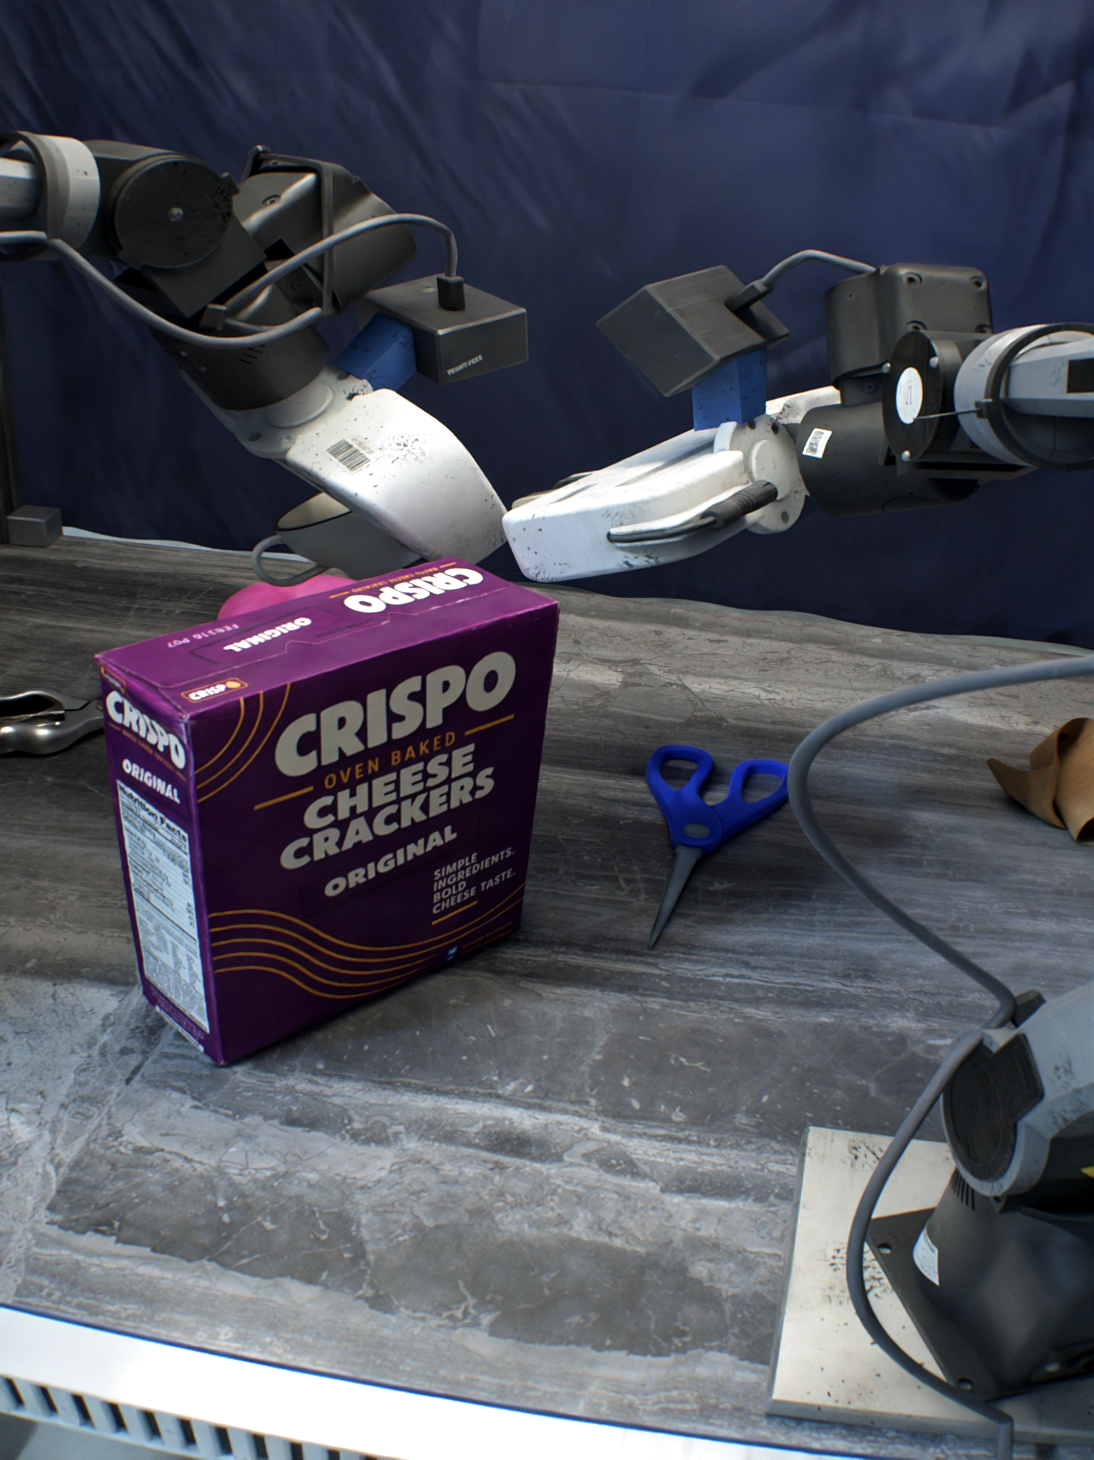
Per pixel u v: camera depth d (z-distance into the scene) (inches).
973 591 39.65
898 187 33.54
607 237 35.42
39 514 42.02
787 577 40.52
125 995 25.72
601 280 36.14
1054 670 12.02
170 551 42.46
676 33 31.83
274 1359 19.16
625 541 22.39
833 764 34.10
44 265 38.48
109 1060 24.23
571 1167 22.82
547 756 33.71
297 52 33.74
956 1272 19.24
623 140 33.81
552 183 34.77
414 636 21.98
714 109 32.97
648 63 32.47
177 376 39.72
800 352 36.36
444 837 24.54
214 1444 18.87
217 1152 22.59
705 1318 20.26
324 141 35.13
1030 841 31.71
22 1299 19.66
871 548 39.27
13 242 19.70
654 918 28.14
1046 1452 18.22
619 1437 18.46
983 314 22.06
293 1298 20.15
